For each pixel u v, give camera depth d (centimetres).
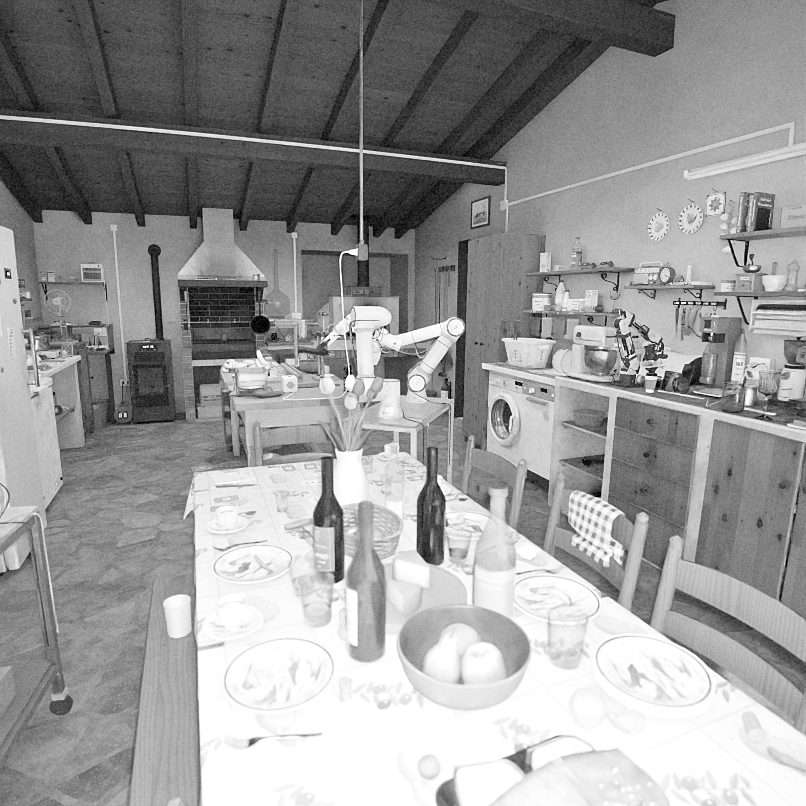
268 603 116.1
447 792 70.5
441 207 662.8
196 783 105.3
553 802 59.9
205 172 530.9
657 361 324.4
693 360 314.9
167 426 598.0
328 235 700.3
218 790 70.5
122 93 394.8
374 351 344.5
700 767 74.3
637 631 106.9
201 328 653.8
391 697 88.6
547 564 134.7
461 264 625.0
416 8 335.7
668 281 335.2
